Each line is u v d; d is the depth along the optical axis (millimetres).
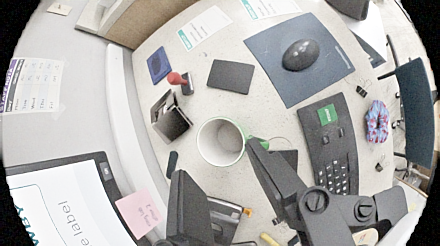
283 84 251
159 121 309
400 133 457
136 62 394
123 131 279
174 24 336
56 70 127
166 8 316
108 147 249
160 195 331
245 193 291
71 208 72
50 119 116
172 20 339
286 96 251
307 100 239
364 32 176
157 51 343
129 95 367
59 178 74
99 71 268
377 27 134
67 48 151
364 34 178
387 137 144
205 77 309
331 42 201
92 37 238
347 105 198
